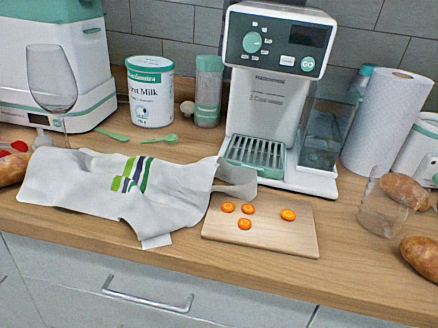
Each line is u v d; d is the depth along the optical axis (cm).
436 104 82.7
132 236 46.7
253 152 68.4
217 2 78.8
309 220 52.9
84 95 67.8
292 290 43.5
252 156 66.8
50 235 47.2
